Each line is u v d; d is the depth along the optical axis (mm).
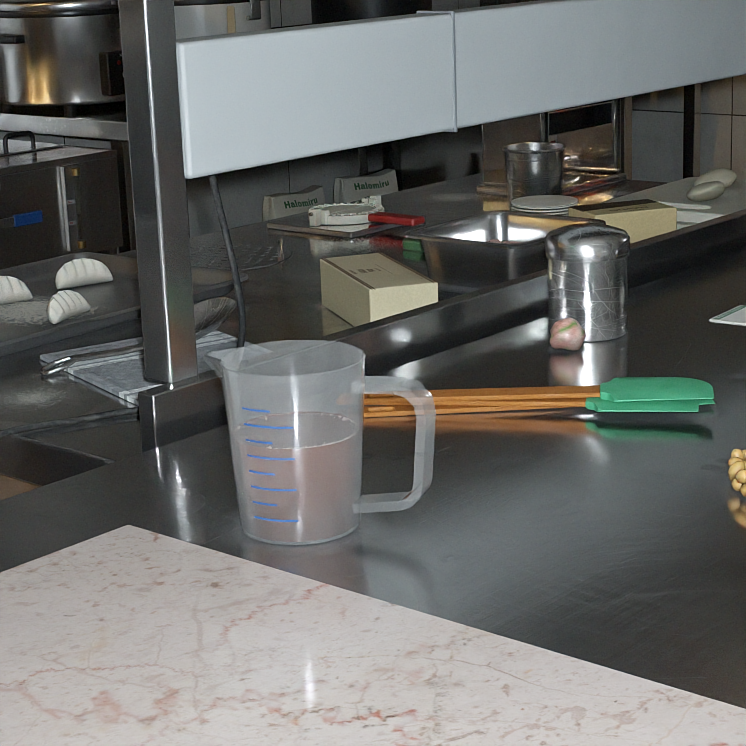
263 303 1827
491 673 847
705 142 5399
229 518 1088
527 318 1610
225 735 794
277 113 1334
